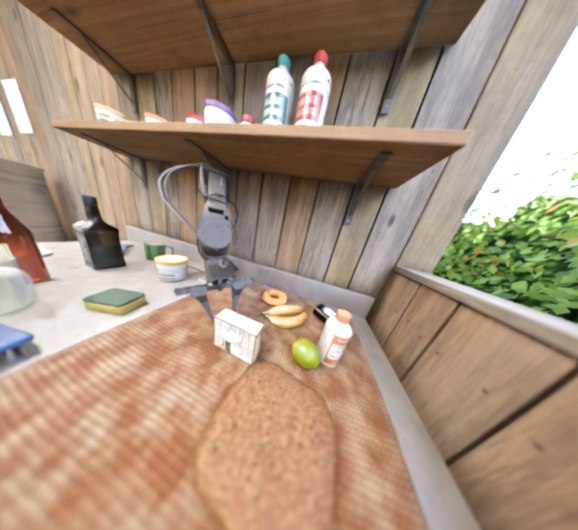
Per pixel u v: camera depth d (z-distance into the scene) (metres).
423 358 0.297
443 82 0.342
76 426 0.159
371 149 0.275
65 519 0.113
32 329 0.251
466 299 0.244
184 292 0.268
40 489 0.122
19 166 0.763
